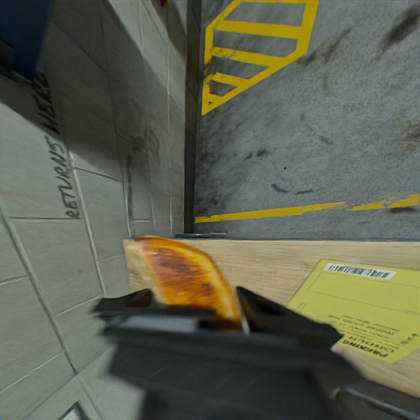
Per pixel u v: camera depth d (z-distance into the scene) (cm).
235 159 85.8
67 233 41.9
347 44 53.2
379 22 48.5
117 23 42.5
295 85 63.5
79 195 43.0
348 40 52.8
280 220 81.9
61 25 32.8
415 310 18.5
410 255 17.5
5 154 29.6
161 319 7.7
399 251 17.9
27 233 34.7
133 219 62.6
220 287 10.7
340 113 58.7
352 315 22.3
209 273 10.9
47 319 41.9
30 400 42.2
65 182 39.2
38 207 35.5
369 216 62.4
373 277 19.8
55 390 47.9
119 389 47.8
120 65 45.5
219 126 85.5
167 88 64.5
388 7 46.9
